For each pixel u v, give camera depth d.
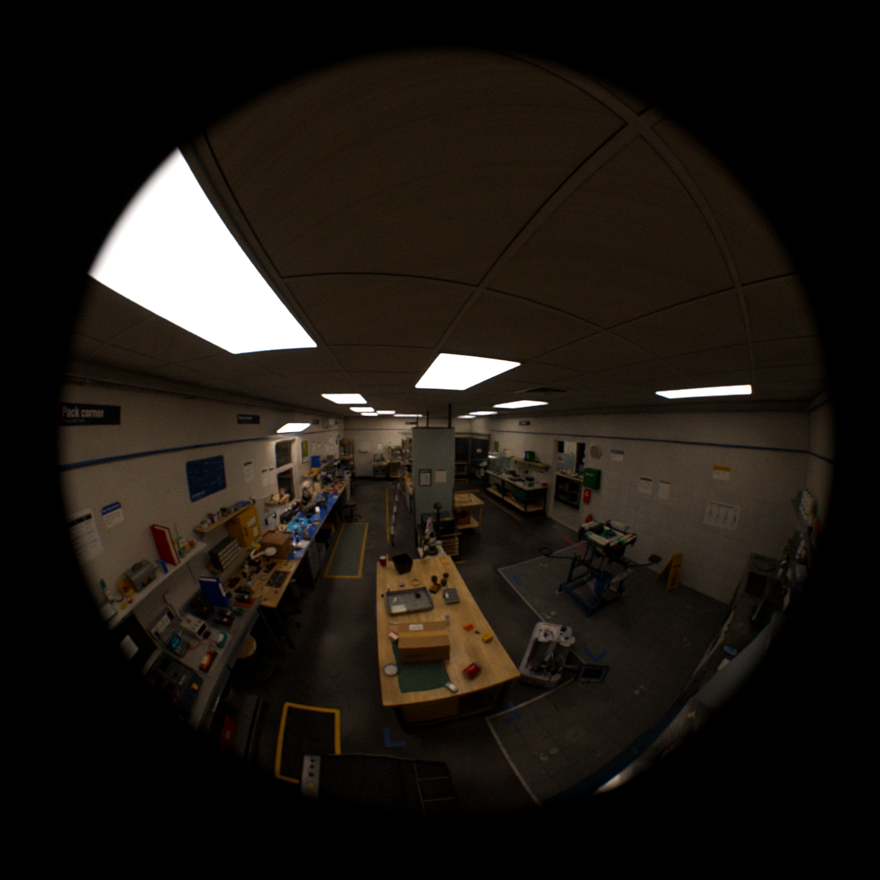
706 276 0.224
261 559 1.984
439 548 2.896
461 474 10.349
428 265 0.477
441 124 0.106
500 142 0.133
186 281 0.237
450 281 0.568
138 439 0.582
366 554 3.769
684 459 2.203
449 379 1.922
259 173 0.105
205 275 0.264
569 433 4.902
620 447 3.498
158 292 0.191
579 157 0.123
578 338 0.873
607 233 0.271
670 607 1.470
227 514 1.605
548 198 0.233
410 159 0.171
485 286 0.565
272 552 1.957
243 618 0.936
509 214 0.292
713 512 1.581
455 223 0.330
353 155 0.144
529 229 0.322
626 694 0.653
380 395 3.003
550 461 5.575
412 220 0.318
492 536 4.661
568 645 1.125
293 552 2.323
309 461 4.980
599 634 1.597
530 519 5.471
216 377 1.204
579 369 1.391
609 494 3.686
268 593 1.469
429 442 4.075
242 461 2.179
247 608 1.062
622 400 2.697
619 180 0.134
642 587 2.118
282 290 0.476
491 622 2.184
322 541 3.738
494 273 0.498
